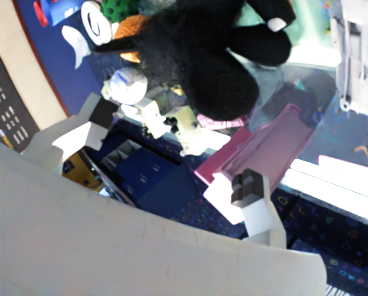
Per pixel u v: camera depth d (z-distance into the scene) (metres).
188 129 0.433
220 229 3.972
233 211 0.239
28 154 0.067
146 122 0.549
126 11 0.316
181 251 0.069
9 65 1.588
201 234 0.077
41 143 0.071
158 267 0.063
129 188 3.140
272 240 0.101
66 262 0.050
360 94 0.146
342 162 0.236
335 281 0.961
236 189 0.130
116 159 4.287
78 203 0.061
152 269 0.061
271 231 0.104
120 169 3.592
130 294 0.054
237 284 0.071
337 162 0.243
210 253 0.074
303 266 0.091
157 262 0.063
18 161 0.057
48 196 0.057
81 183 8.409
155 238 0.068
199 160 2.844
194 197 3.894
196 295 0.062
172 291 0.060
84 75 2.110
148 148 3.953
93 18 0.401
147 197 2.989
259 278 0.077
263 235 0.106
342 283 0.921
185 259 0.068
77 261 0.052
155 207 3.116
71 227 0.056
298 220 1.977
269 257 0.085
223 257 0.075
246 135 0.306
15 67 1.635
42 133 0.073
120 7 0.306
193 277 0.066
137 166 3.498
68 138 0.083
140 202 2.936
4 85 1.602
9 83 1.632
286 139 0.241
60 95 2.006
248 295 0.070
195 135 0.442
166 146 3.389
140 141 4.229
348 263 1.638
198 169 0.278
